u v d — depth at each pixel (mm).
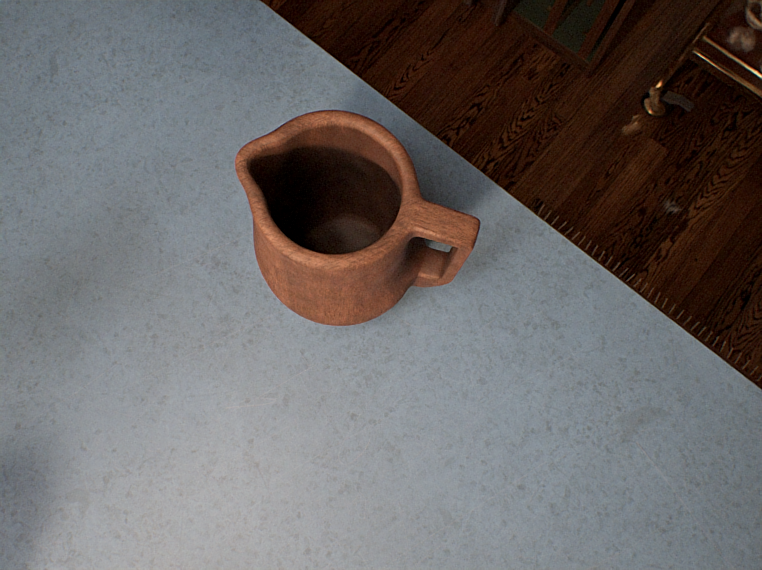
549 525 523
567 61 1613
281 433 541
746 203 1525
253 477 532
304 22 1643
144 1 647
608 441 541
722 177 1541
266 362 556
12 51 632
